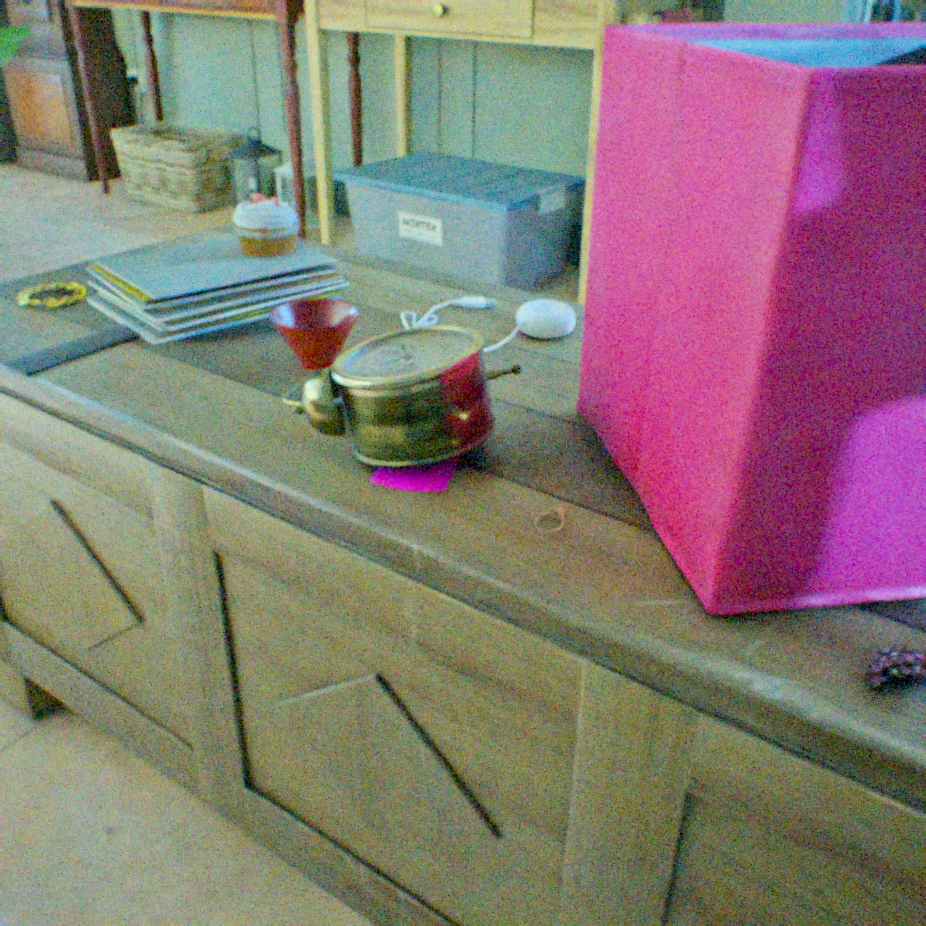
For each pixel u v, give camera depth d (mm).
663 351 552
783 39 636
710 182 475
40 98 3621
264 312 926
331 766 738
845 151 394
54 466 820
